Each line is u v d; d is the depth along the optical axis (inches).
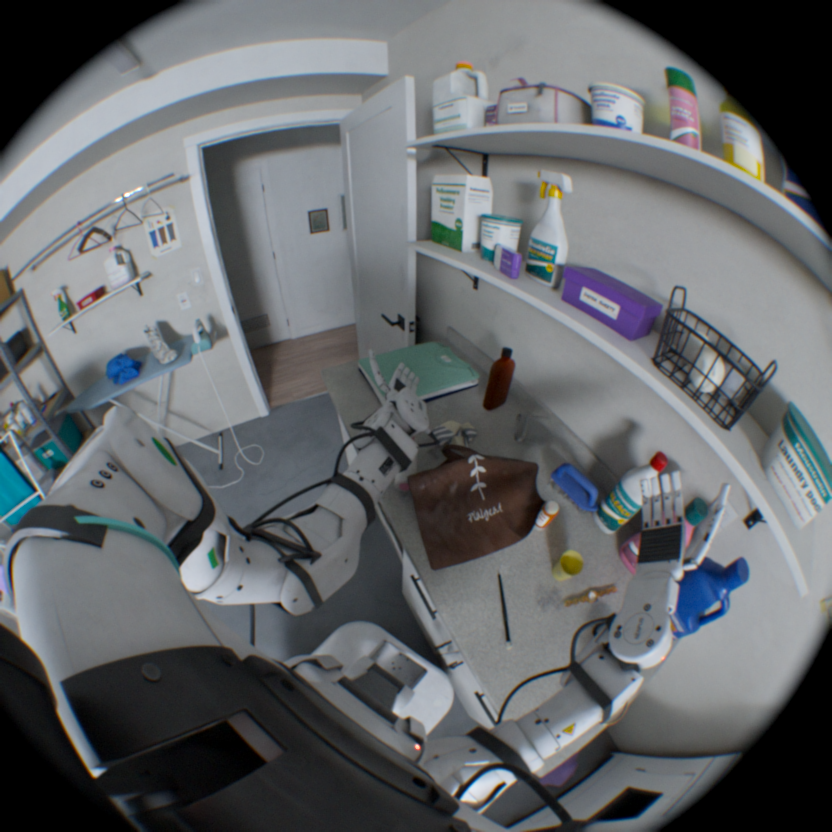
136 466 5.26
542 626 18.73
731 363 7.74
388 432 20.14
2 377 25.08
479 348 42.94
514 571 22.46
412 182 32.72
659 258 13.95
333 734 2.68
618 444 24.71
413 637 46.62
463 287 40.76
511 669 16.61
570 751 10.09
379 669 26.11
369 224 50.25
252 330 113.73
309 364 109.05
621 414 23.49
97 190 24.97
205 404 77.52
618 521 21.79
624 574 20.43
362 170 43.06
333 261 108.46
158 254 45.19
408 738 8.98
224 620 47.05
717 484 14.01
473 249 29.04
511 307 33.39
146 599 2.68
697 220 8.90
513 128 12.08
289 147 67.84
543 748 6.43
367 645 34.36
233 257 89.53
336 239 102.20
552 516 22.85
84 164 16.09
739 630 8.64
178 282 52.37
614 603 18.73
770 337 6.86
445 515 25.80
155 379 64.51
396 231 41.46
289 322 118.72
